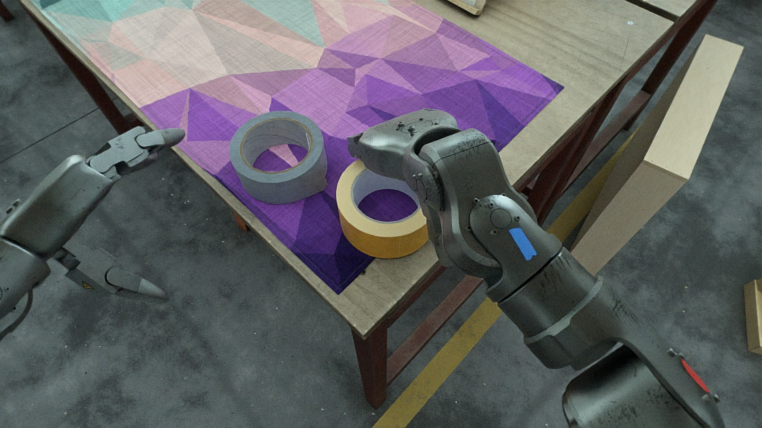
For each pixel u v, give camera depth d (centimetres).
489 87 64.2
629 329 25.7
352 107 62.2
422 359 122.4
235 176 56.0
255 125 54.4
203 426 113.9
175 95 63.5
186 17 72.9
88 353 123.7
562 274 27.1
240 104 62.6
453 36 70.1
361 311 46.9
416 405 116.2
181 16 73.1
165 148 42.8
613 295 27.1
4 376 120.6
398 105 62.3
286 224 52.3
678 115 101.8
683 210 147.4
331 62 67.1
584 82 64.8
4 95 176.4
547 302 26.9
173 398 117.4
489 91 63.8
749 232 143.0
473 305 130.5
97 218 146.6
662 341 26.5
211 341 125.2
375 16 72.9
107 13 73.5
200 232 143.7
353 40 69.8
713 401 24.9
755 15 201.1
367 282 48.6
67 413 115.7
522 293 27.4
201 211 147.9
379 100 62.8
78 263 36.1
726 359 122.3
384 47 68.8
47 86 179.1
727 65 110.5
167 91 64.0
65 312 129.9
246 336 125.9
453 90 63.8
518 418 114.6
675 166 94.2
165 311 129.9
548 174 103.7
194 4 74.8
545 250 27.6
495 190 29.6
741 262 137.5
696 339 125.1
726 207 147.9
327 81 64.9
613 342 26.4
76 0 75.4
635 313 27.2
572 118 61.1
